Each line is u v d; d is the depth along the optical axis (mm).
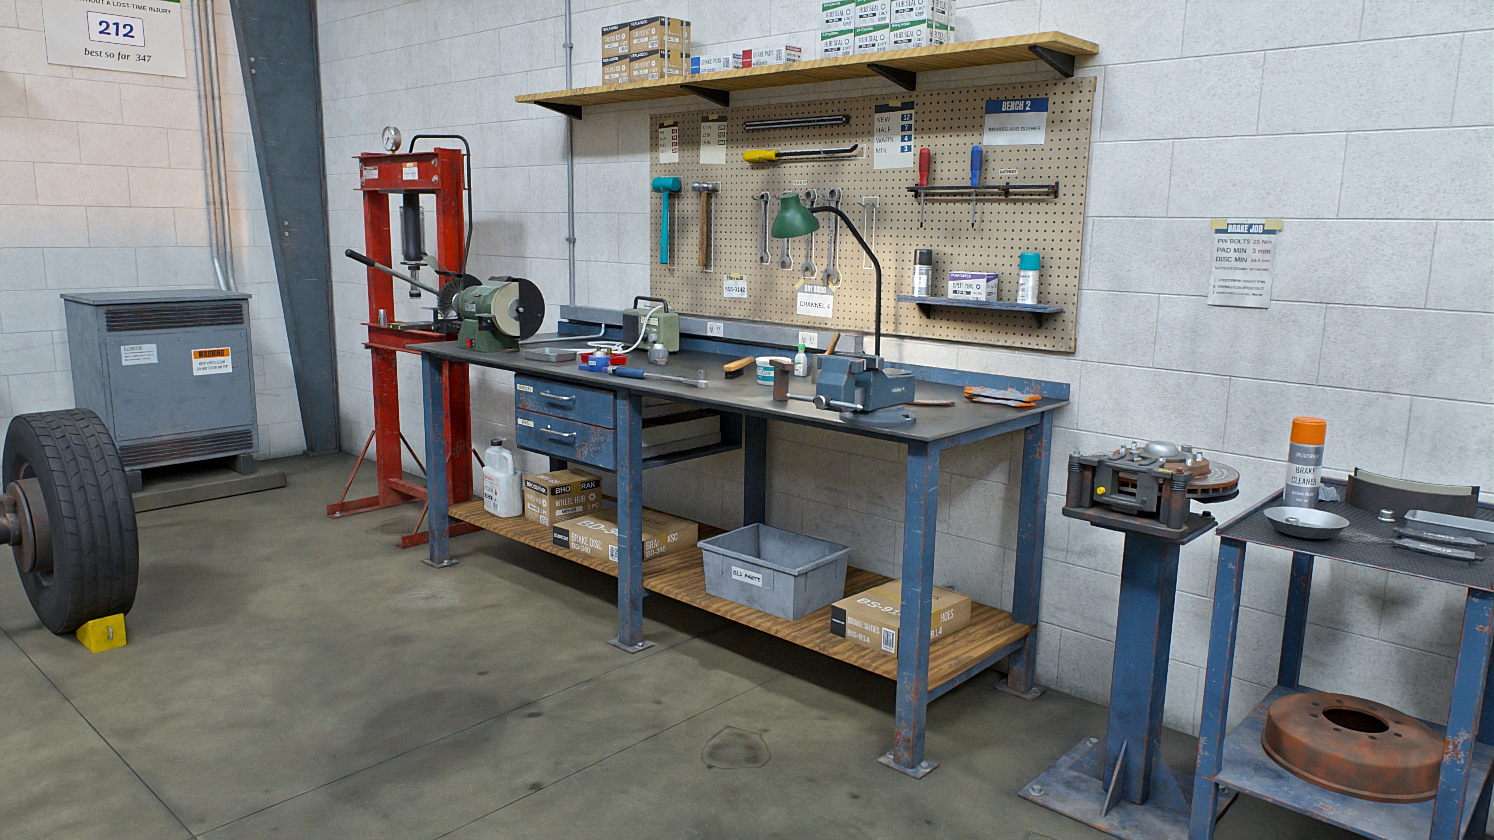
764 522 3804
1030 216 2974
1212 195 2648
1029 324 3020
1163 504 2209
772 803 2498
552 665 3252
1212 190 2647
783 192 3569
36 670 3161
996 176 3031
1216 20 2589
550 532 3885
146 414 4867
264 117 5581
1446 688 2434
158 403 4899
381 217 4758
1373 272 2427
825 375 2474
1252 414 2650
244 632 3472
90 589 3243
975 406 2842
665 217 3943
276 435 5960
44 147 4941
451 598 3812
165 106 5299
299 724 2850
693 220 3904
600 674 3193
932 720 2930
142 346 4813
